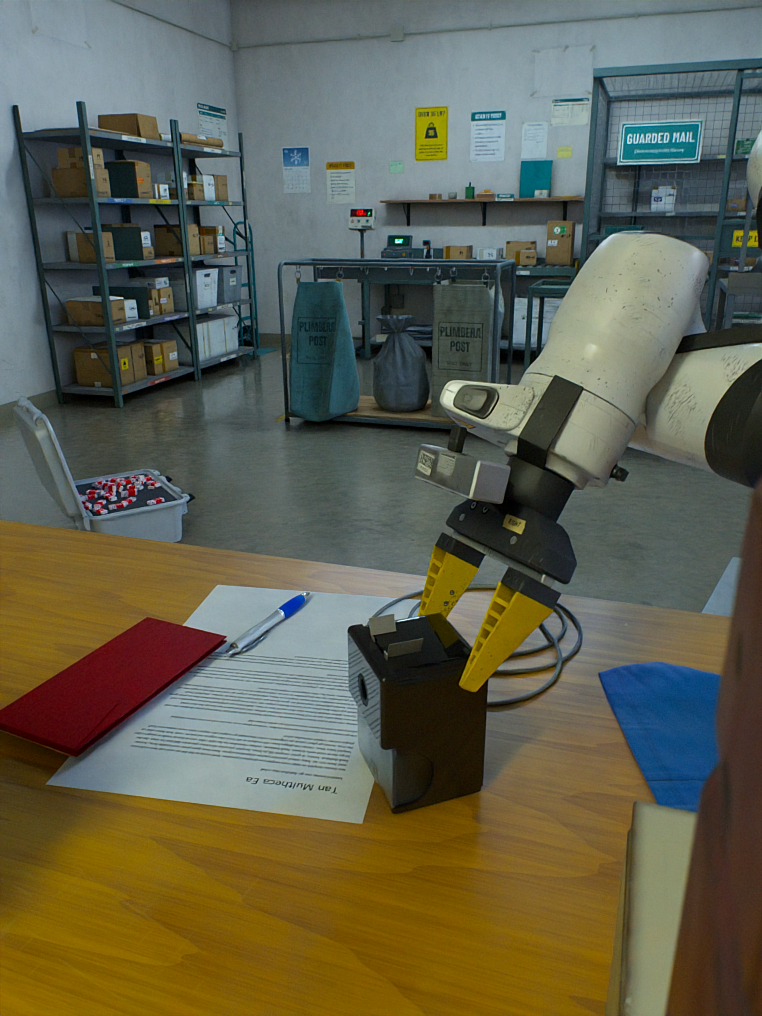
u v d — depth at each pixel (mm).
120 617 814
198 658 709
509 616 501
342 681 698
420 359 4719
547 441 509
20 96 4848
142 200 5286
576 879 488
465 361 4504
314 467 3992
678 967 104
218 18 6843
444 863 501
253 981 425
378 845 516
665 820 297
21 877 493
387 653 522
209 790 566
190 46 6490
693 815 299
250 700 672
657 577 2751
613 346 518
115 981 425
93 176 4802
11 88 4776
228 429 4723
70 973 430
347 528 3206
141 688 664
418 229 7127
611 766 588
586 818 538
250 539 3104
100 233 4915
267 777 579
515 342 6716
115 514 2860
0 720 623
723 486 3666
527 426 515
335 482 3763
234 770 587
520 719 644
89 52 5380
